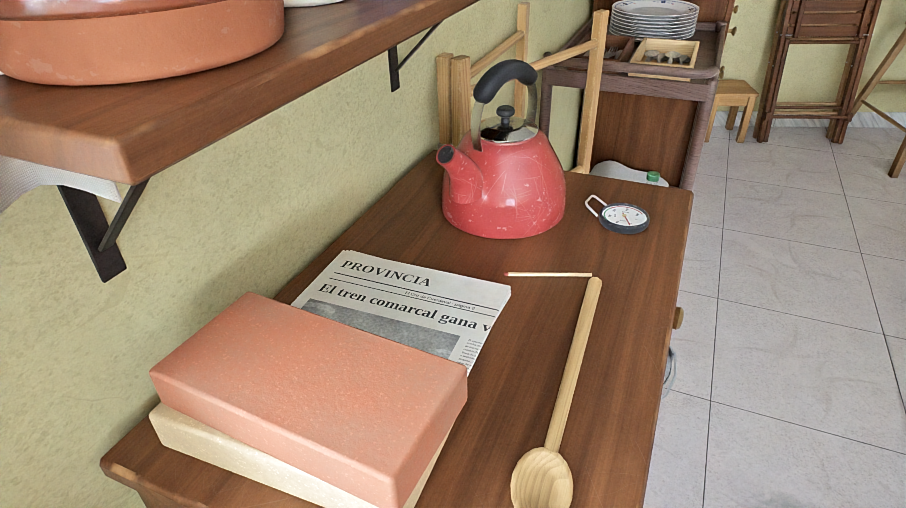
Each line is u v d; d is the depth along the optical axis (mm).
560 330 570
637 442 458
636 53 1425
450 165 646
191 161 505
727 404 1453
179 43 271
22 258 388
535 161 684
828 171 2503
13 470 413
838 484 1261
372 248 701
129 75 269
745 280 1875
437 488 429
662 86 1341
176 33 267
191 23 269
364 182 792
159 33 263
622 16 1719
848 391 1478
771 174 2494
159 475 444
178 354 441
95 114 243
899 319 1700
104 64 263
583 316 568
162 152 239
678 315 715
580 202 782
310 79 320
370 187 811
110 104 253
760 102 2745
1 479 406
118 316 468
